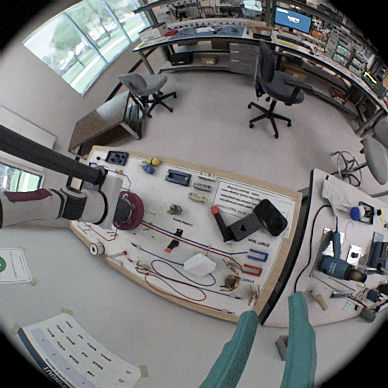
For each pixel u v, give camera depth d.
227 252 0.444
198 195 0.485
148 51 2.311
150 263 0.499
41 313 0.111
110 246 0.558
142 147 1.660
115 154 0.631
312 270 0.352
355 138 0.939
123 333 0.224
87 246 0.630
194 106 1.609
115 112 1.347
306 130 1.197
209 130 1.484
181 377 0.116
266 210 0.417
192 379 0.111
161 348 0.213
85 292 0.313
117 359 0.124
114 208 0.404
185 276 0.458
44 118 1.101
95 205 0.341
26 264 0.210
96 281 0.404
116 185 0.395
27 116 0.803
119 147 1.773
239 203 0.468
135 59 2.146
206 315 0.423
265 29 0.613
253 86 1.480
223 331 0.330
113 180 0.391
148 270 0.455
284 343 0.194
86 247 0.614
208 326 0.354
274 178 1.215
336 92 0.865
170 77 1.887
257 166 1.280
